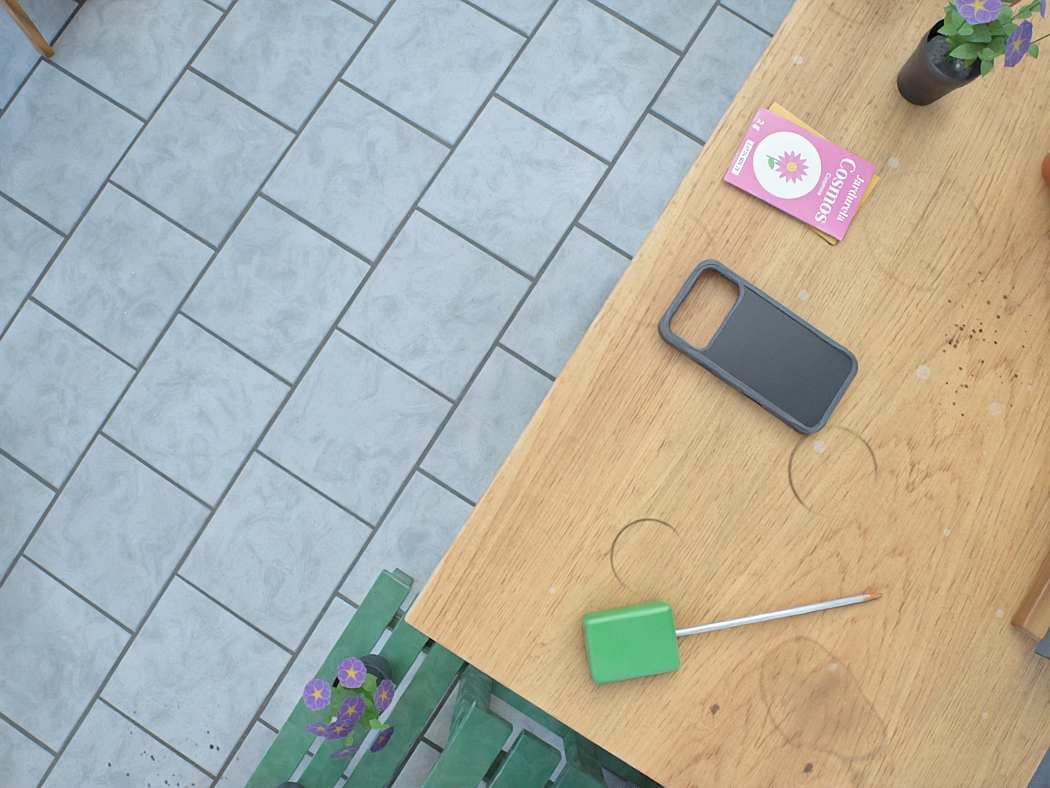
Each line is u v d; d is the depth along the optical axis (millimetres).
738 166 556
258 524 1291
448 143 1348
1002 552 540
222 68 1357
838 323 552
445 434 1305
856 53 569
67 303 1321
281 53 1359
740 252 556
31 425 1303
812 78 567
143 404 1307
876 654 534
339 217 1334
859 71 568
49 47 1336
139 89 1353
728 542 540
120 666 1271
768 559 539
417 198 1340
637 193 1341
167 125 1347
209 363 1313
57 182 1339
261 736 1264
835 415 547
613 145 1347
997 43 481
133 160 1342
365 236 1332
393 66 1358
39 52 1344
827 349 538
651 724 529
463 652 533
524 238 1332
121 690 1268
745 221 558
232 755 1262
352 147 1345
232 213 1334
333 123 1348
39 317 1319
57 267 1327
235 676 1271
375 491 1296
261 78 1355
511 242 1331
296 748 1003
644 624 510
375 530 1294
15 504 1293
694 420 546
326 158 1343
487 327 1319
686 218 558
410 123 1351
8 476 1297
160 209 1334
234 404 1307
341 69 1358
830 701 531
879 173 562
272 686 1271
